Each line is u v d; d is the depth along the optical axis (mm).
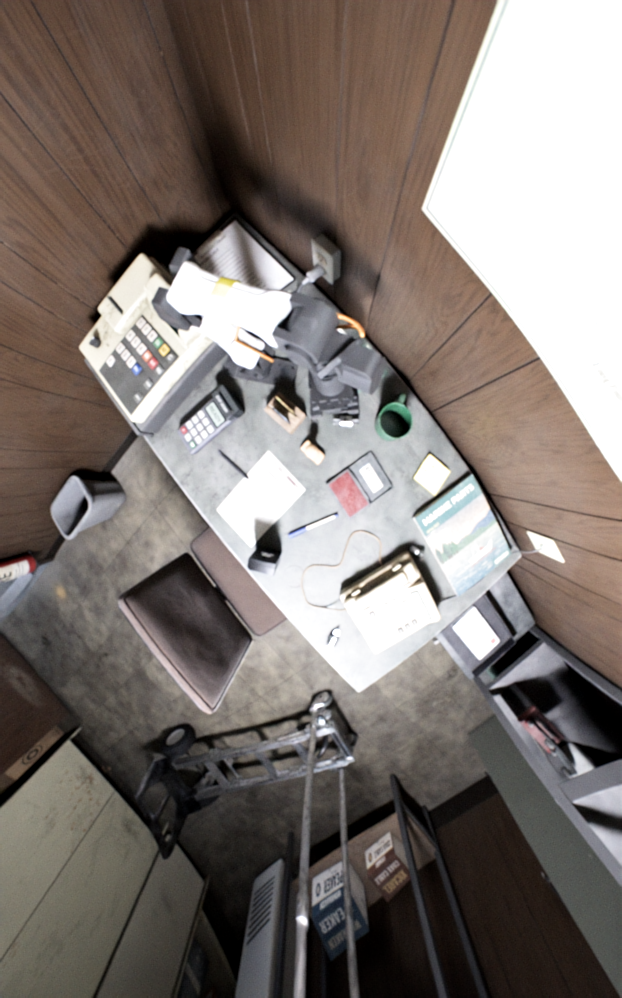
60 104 522
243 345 586
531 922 1363
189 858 2021
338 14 290
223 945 1990
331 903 1572
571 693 1078
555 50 201
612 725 1082
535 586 903
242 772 1870
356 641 883
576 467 391
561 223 225
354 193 378
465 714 1687
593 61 194
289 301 357
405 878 1533
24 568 1374
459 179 260
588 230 218
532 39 206
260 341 636
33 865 1557
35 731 1743
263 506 854
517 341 340
